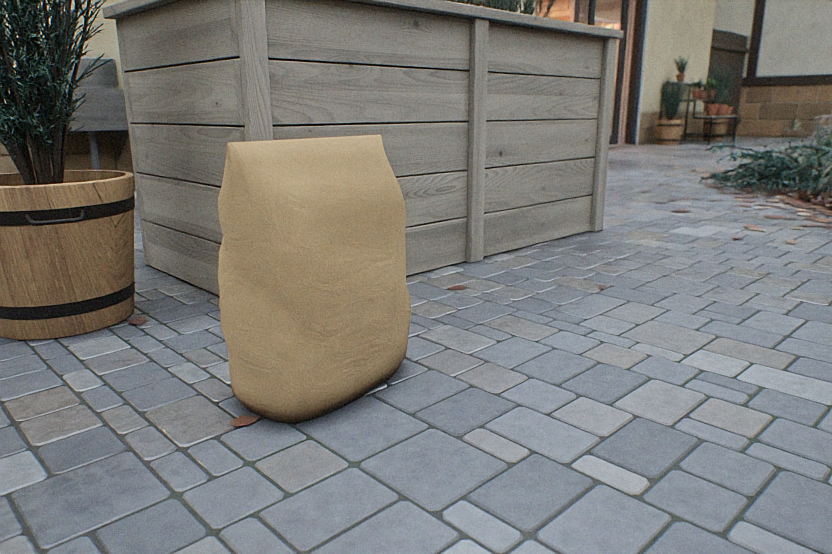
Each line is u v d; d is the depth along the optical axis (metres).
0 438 0.953
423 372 1.191
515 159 2.129
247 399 1.001
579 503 0.788
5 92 1.304
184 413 1.027
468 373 1.179
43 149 1.369
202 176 1.614
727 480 0.836
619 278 1.843
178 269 1.841
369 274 1.019
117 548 0.711
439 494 0.807
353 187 1.005
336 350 0.987
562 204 2.382
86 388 1.123
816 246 2.260
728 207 3.179
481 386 1.124
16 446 0.930
